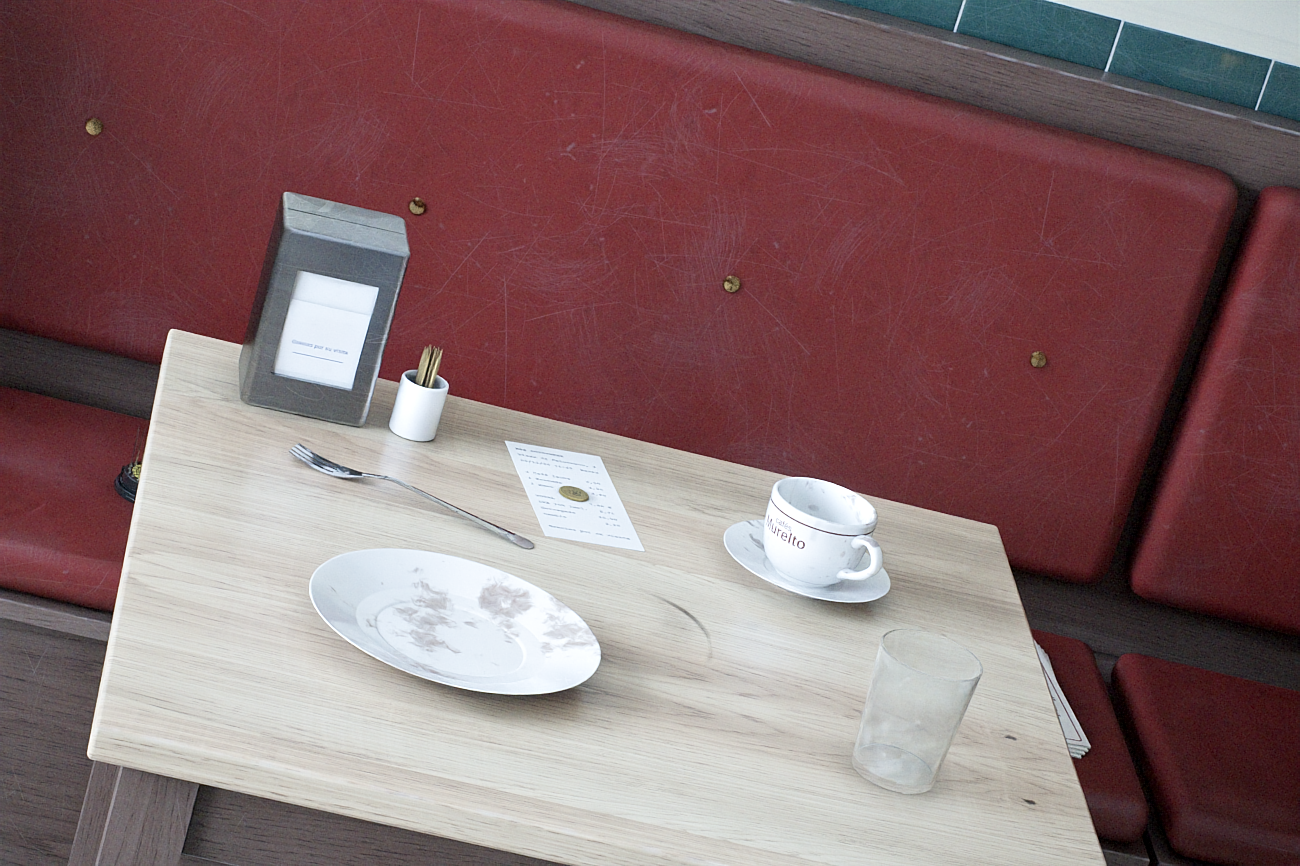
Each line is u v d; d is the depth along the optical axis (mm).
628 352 3549
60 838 3321
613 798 2510
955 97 3526
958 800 2652
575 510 2935
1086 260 3535
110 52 3414
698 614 2820
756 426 3583
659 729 2624
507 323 3532
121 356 3585
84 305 3505
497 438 3026
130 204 3470
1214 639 3754
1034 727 2801
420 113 3450
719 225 3505
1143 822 3354
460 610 2698
